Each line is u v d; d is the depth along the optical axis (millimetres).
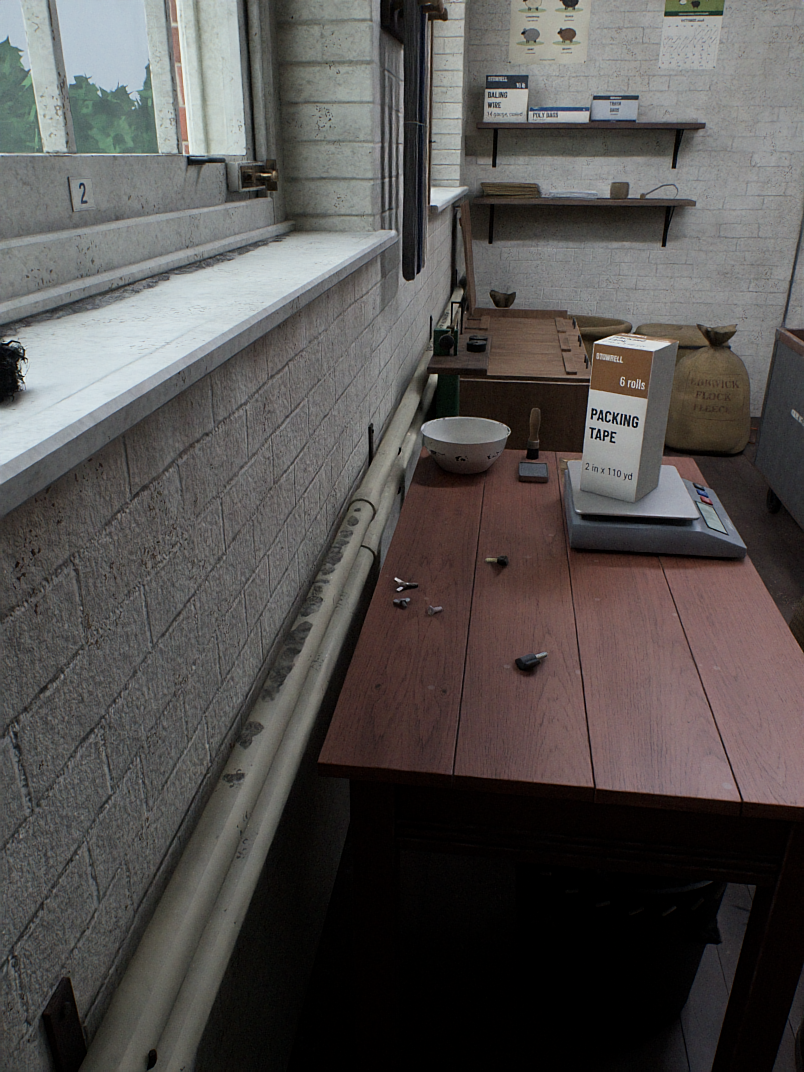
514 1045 1521
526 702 1193
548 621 1401
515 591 1496
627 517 1648
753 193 4698
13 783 565
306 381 1325
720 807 1019
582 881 1365
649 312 5029
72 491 620
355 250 1509
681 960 1448
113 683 706
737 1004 1234
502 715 1165
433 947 1708
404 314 2501
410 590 1498
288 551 1274
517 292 5081
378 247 1669
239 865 927
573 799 1045
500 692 1215
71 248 978
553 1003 1559
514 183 4606
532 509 1843
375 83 1784
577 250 4940
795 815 1010
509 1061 1494
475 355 2509
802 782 1043
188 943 731
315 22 1727
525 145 4748
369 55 1733
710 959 1686
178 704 858
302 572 1375
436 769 1062
